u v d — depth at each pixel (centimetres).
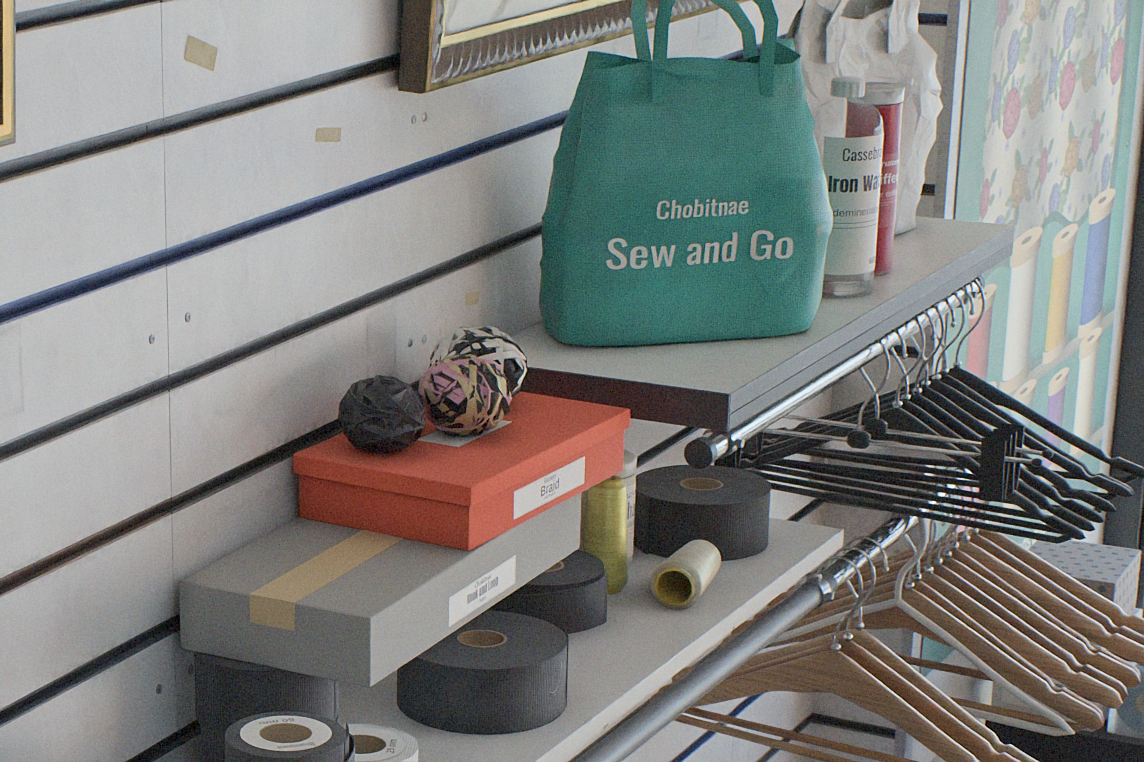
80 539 201.0
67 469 198.1
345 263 226.9
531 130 254.9
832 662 277.6
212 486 218.1
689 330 248.4
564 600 245.1
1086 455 387.3
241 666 208.9
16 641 196.4
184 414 210.0
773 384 240.6
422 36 225.6
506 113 246.8
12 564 194.3
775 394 241.4
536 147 253.0
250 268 214.5
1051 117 345.2
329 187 222.6
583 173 244.3
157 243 202.9
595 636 246.0
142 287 202.2
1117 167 375.4
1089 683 291.0
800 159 244.8
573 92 257.6
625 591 257.2
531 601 245.2
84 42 191.0
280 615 206.3
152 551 209.5
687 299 246.8
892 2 284.4
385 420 219.0
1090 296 374.9
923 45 284.6
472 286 246.9
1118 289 388.0
